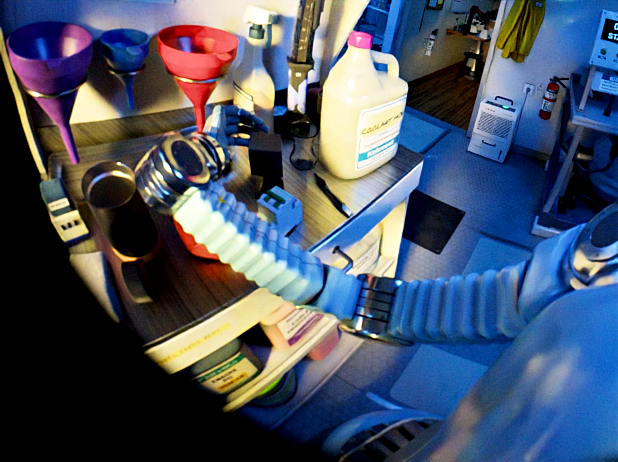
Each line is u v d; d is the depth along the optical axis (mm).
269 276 140
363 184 442
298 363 258
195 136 193
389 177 490
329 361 320
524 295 129
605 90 1405
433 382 356
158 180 106
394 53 2797
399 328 143
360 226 376
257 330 204
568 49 2299
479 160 2129
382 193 438
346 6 682
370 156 476
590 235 149
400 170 524
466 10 4738
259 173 297
